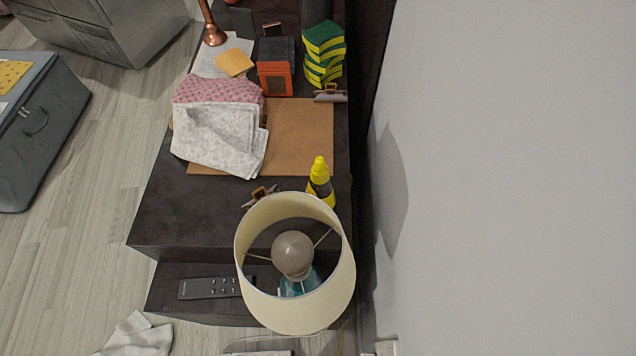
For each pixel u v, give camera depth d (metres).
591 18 0.155
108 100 1.698
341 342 1.059
